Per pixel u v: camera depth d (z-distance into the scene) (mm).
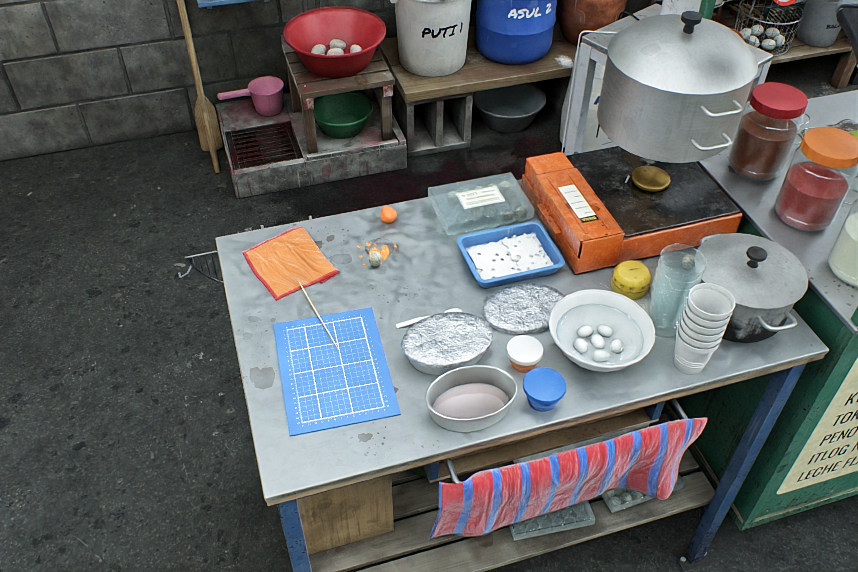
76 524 1997
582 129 2262
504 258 1509
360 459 1204
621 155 1632
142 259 2687
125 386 2306
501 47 2968
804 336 1385
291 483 1175
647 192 1546
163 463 2123
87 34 2842
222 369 2352
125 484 2078
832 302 1360
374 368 1327
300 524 1263
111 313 2510
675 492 1798
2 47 2786
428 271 1496
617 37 1397
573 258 1475
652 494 1350
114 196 2927
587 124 2922
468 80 2942
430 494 1792
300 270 1494
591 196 1522
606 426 1430
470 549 1699
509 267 1492
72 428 2201
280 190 2952
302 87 2751
